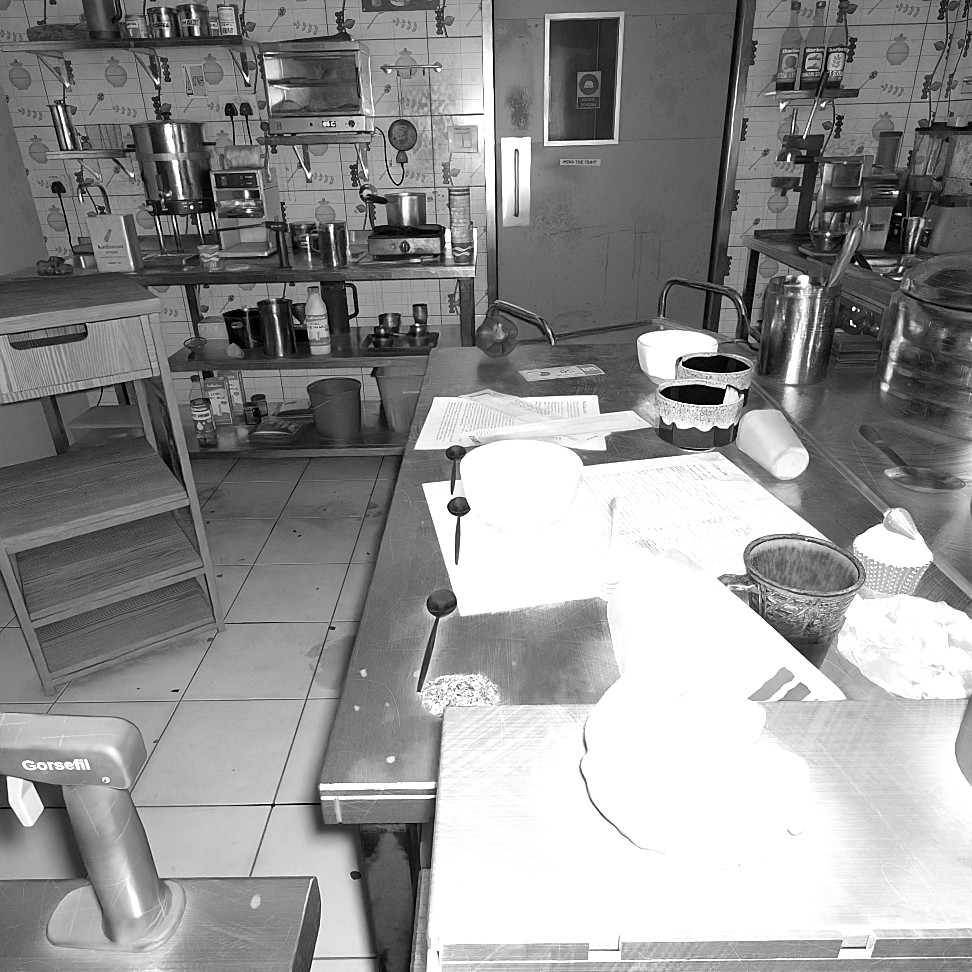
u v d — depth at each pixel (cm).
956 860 31.3
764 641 56.2
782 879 30.7
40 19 281.7
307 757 172.9
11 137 280.7
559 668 62.6
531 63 292.0
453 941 27.9
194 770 170.2
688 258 324.3
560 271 327.1
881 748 37.0
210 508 290.6
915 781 35.1
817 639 57.5
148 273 260.0
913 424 109.7
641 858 31.7
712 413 97.6
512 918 29.5
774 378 129.3
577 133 481.6
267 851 150.4
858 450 102.5
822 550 61.1
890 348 112.7
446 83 290.4
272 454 292.6
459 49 285.3
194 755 174.3
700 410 97.6
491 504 79.4
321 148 300.8
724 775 33.0
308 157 301.7
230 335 292.8
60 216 312.8
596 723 34.0
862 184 244.4
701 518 85.6
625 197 313.5
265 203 284.9
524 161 307.6
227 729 181.7
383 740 55.6
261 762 171.8
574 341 242.5
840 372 134.6
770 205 309.5
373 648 65.6
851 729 38.2
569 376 136.1
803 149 286.7
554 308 334.2
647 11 284.2
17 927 46.2
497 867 31.5
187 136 274.0
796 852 31.8
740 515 86.0
